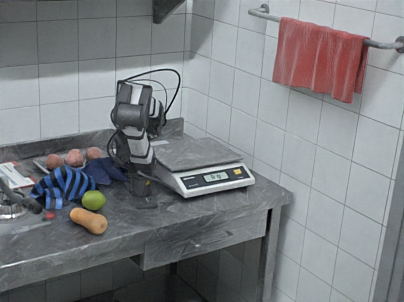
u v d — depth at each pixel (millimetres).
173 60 2597
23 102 2303
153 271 2925
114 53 2439
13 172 2210
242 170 2215
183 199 2090
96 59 2407
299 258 2266
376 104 1869
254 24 2262
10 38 2199
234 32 2363
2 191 1883
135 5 2420
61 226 1876
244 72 2352
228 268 2649
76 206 2002
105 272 2772
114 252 1884
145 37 2490
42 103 2345
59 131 2421
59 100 2378
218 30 2441
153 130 2096
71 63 2355
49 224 1876
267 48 2225
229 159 2222
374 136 1895
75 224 1892
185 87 2677
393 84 1808
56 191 2027
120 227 1890
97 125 2504
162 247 1978
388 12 1782
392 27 1779
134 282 2884
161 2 2408
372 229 1961
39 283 2603
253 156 2391
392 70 1803
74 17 2302
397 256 1892
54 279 2637
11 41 2205
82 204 2013
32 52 2259
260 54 2261
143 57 2515
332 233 2108
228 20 2380
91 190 1971
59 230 1853
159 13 2432
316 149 2106
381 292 1956
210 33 2487
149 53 2524
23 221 1867
